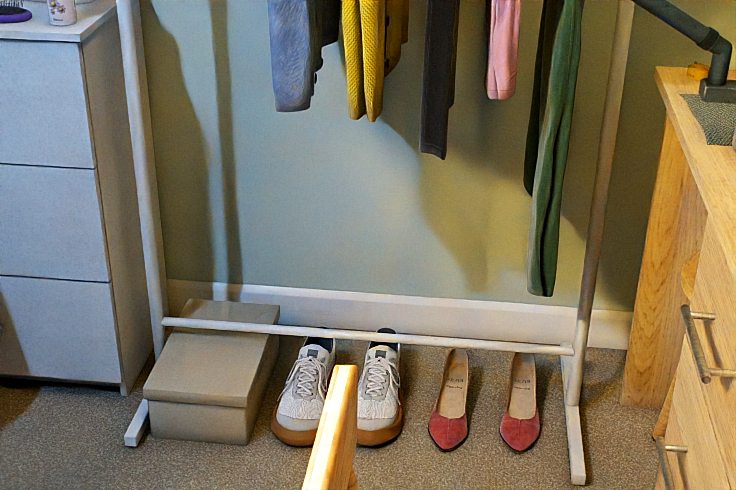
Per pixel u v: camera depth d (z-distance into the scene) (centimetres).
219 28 208.7
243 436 200.3
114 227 200.3
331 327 239.3
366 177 221.0
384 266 231.3
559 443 203.3
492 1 154.9
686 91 170.1
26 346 209.7
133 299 214.8
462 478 193.9
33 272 200.6
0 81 181.5
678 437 150.2
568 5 151.6
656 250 196.1
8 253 199.1
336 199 224.5
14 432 204.4
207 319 218.9
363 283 234.1
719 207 131.5
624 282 226.1
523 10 199.7
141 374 222.2
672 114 163.1
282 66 157.8
